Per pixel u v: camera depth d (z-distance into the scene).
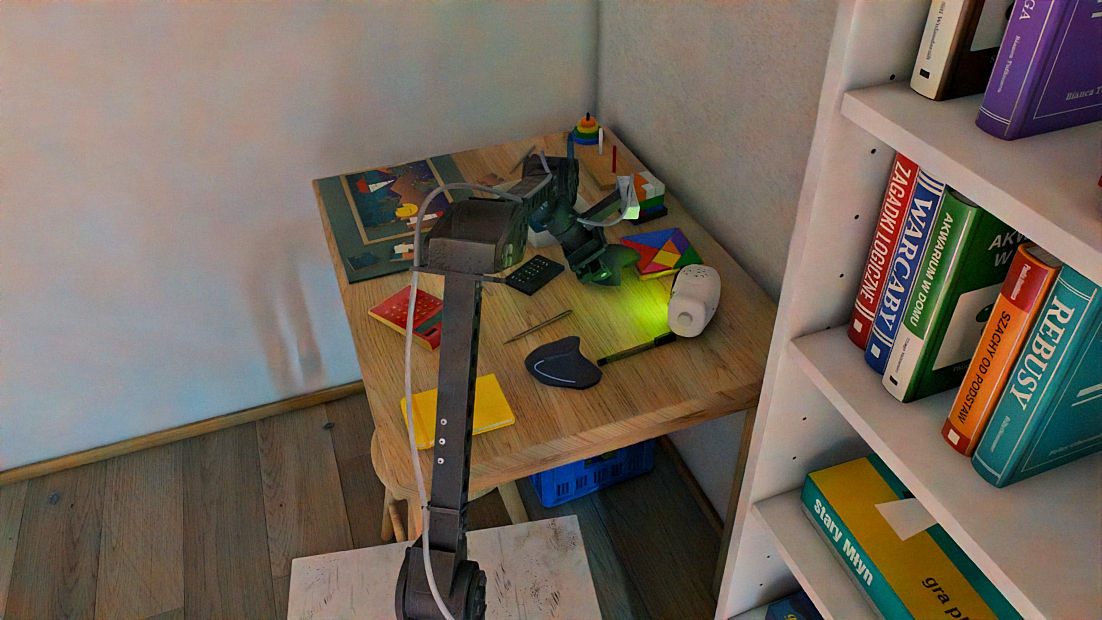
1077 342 0.526
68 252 1.752
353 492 1.995
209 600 1.768
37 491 2.016
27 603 1.770
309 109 1.753
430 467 1.106
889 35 0.591
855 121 0.602
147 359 1.979
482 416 1.161
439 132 1.894
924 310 0.639
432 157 1.796
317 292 2.038
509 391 1.219
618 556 1.836
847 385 0.714
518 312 1.368
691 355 1.273
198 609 1.752
